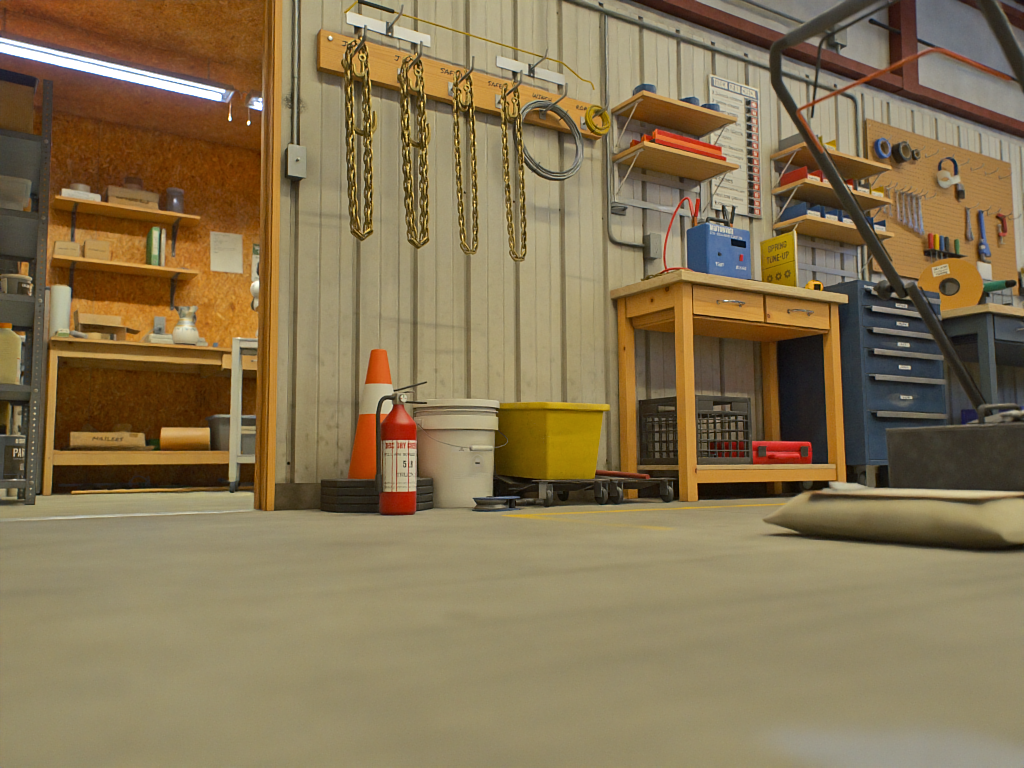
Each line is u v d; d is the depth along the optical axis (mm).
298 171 2932
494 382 3332
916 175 4923
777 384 4194
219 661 634
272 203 2911
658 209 3868
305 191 2989
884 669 596
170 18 4377
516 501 2757
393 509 2475
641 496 3677
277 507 2843
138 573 1175
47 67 4914
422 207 3026
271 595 955
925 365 4049
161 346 5145
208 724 480
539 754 423
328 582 1056
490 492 2966
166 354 5182
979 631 731
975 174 5249
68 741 456
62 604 916
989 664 613
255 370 5485
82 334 5014
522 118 3395
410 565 1227
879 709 500
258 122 5673
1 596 982
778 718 482
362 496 2650
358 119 3136
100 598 953
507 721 478
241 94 4844
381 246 3126
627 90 3835
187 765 415
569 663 615
